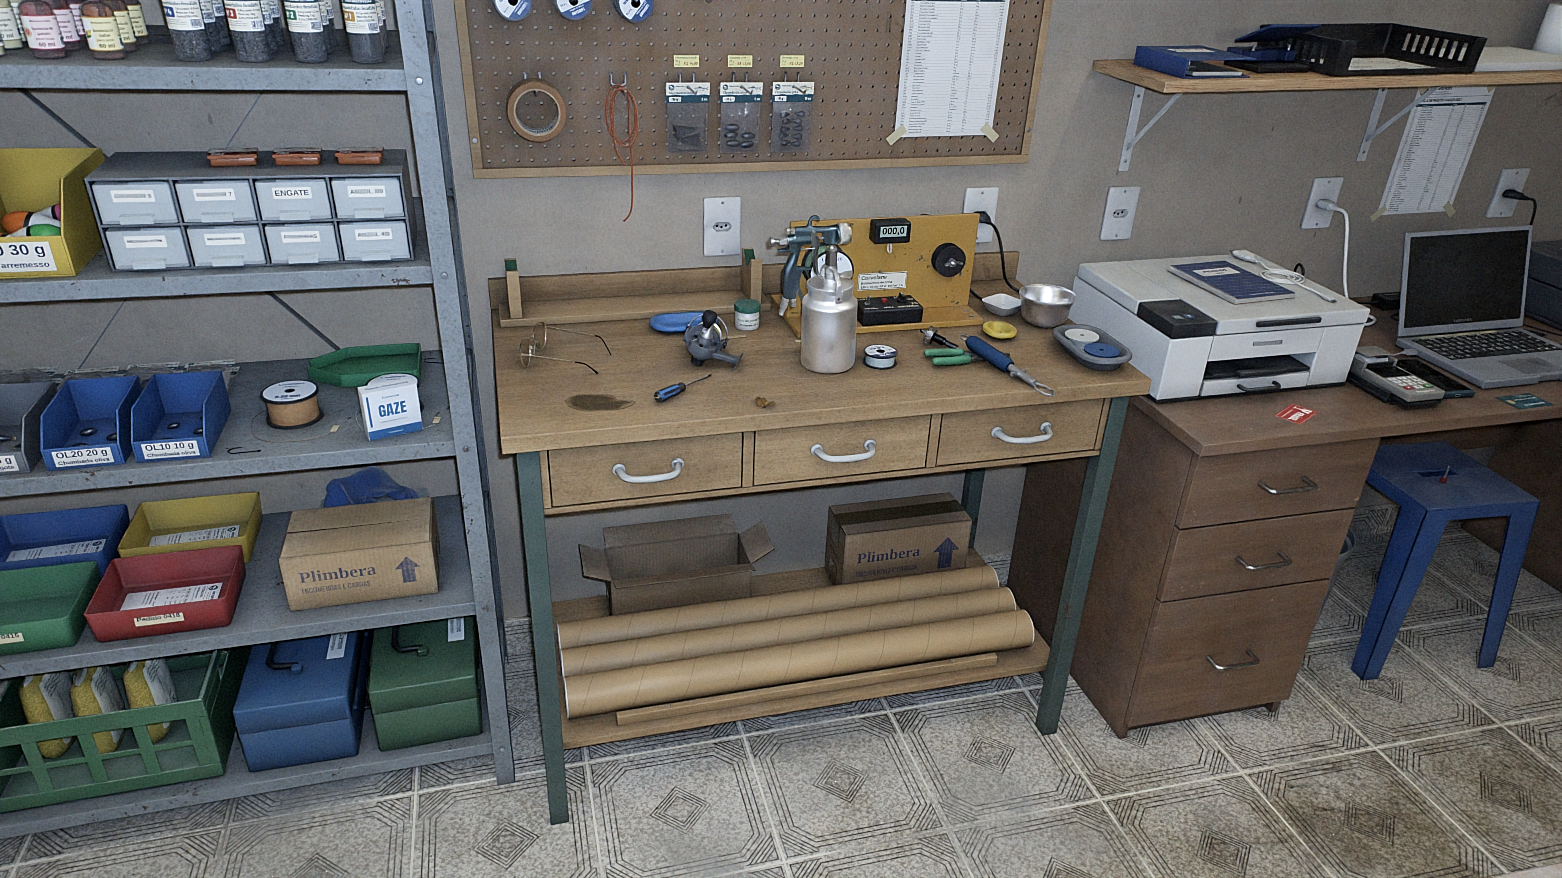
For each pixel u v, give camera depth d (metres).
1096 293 2.173
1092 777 2.165
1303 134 2.347
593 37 1.839
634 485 1.701
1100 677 2.313
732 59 1.917
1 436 1.647
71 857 1.913
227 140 1.786
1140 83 1.984
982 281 2.270
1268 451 1.949
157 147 1.765
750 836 1.997
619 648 2.086
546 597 1.753
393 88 1.445
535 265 2.024
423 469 2.164
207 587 1.878
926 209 2.187
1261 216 2.421
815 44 1.946
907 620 2.226
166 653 1.760
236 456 1.645
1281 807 2.119
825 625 2.184
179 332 1.912
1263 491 1.995
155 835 1.958
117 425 1.601
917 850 1.984
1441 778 2.210
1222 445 1.882
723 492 1.753
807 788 2.106
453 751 2.019
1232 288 2.082
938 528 2.362
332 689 1.937
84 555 1.859
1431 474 2.637
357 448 1.681
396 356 1.989
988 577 2.359
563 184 1.965
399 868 1.909
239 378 1.888
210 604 1.759
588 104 1.889
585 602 2.336
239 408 1.786
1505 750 2.292
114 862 1.906
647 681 2.015
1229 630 2.161
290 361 1.959
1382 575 2.414
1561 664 2.559
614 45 1.854
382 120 1.833
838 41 1.954
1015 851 1.992
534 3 1.789
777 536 2.487
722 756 2.174
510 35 1.803
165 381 1.727
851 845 1.988
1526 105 2.470
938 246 2.012
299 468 1.667
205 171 1.487
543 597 1.751
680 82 1.909
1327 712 2.370
